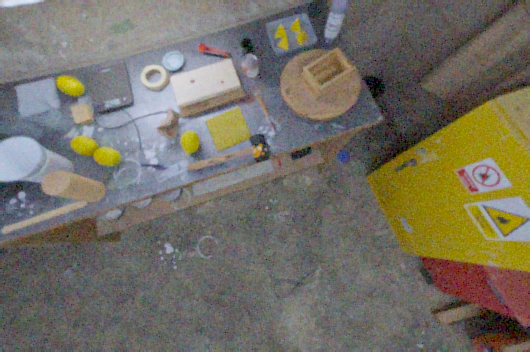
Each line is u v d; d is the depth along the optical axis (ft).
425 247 4.351
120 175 2.970
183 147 2.856
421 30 4.709
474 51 3.594
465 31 4.008
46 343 5.099
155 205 5.059
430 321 4.907
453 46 4.231
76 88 3.164
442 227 3.787
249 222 5.586
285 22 3.481
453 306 4.901
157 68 3.304
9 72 3.295
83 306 5.244
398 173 4.383
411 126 5.640
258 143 2.797
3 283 5.461
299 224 5.526
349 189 5.711
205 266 5.351
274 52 3.404
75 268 5.469
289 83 3.077
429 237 4.155
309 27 3.420
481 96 3.798
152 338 5.010
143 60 3.451
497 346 4.170
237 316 5.046
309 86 2.932
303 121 3.079
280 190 5.774
